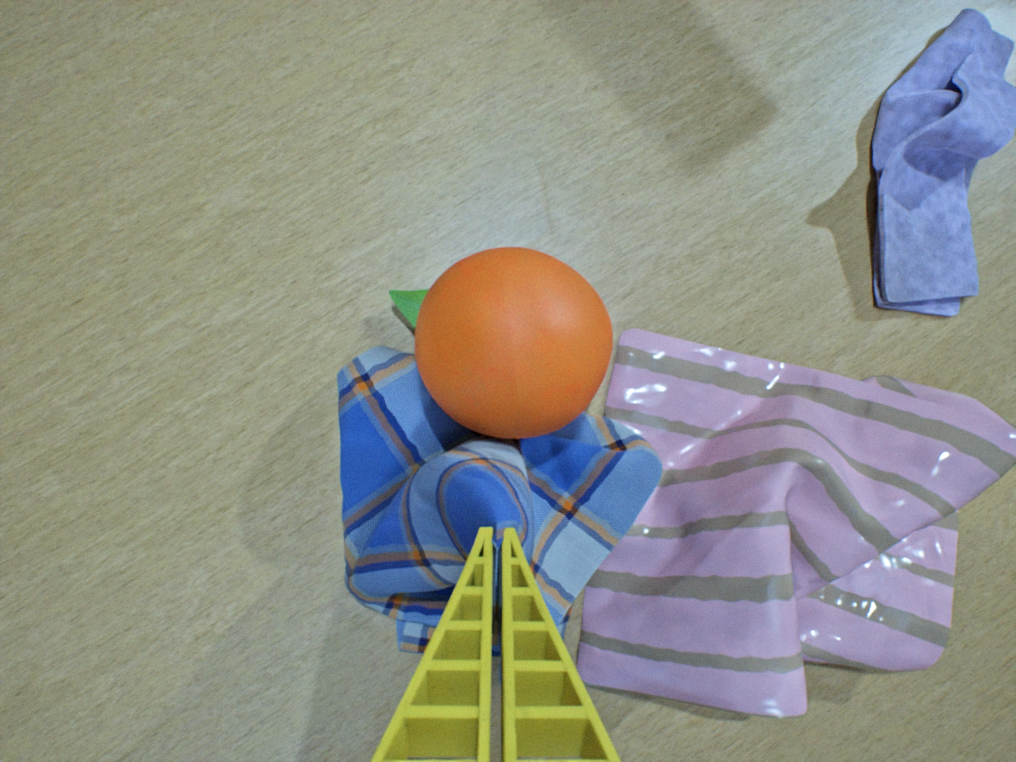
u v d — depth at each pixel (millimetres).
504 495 208
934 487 281
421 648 332
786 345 361
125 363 339
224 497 339
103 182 344
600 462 326
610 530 333
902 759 352
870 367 363
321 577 339
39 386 336
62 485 334
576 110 361
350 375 330
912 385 333
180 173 346
